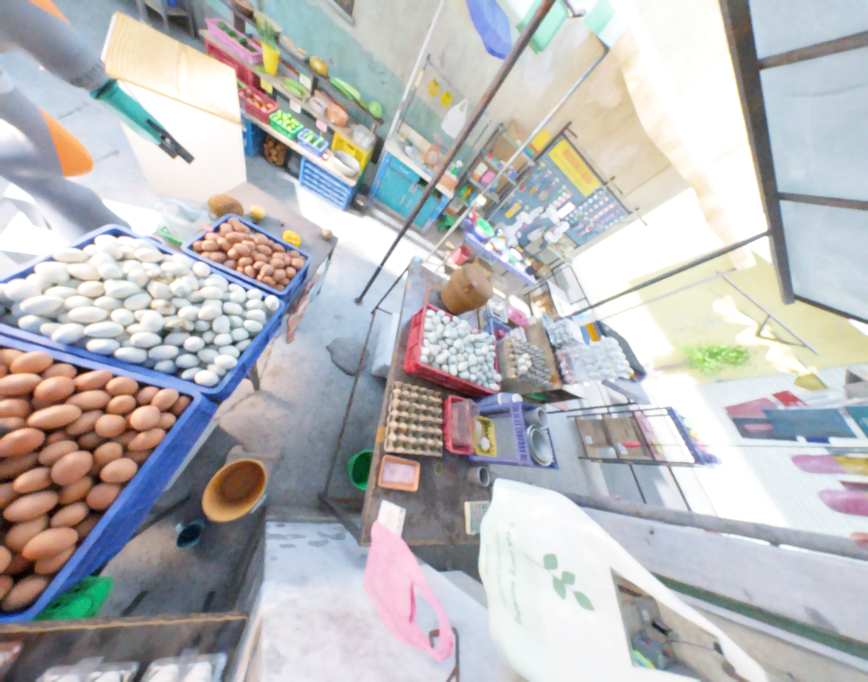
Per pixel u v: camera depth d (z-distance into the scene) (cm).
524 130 315.8
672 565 125.4
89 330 56.7
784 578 99.7
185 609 99.2
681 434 236.7
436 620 54.5
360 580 67.2
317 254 135.2
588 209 401.0
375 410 186.6
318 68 232.4
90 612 47.6
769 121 93.8
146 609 94.5
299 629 45.7
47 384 44.3
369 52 281.2
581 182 366.3
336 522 118.4
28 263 59.4
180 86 138.6
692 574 119.1
